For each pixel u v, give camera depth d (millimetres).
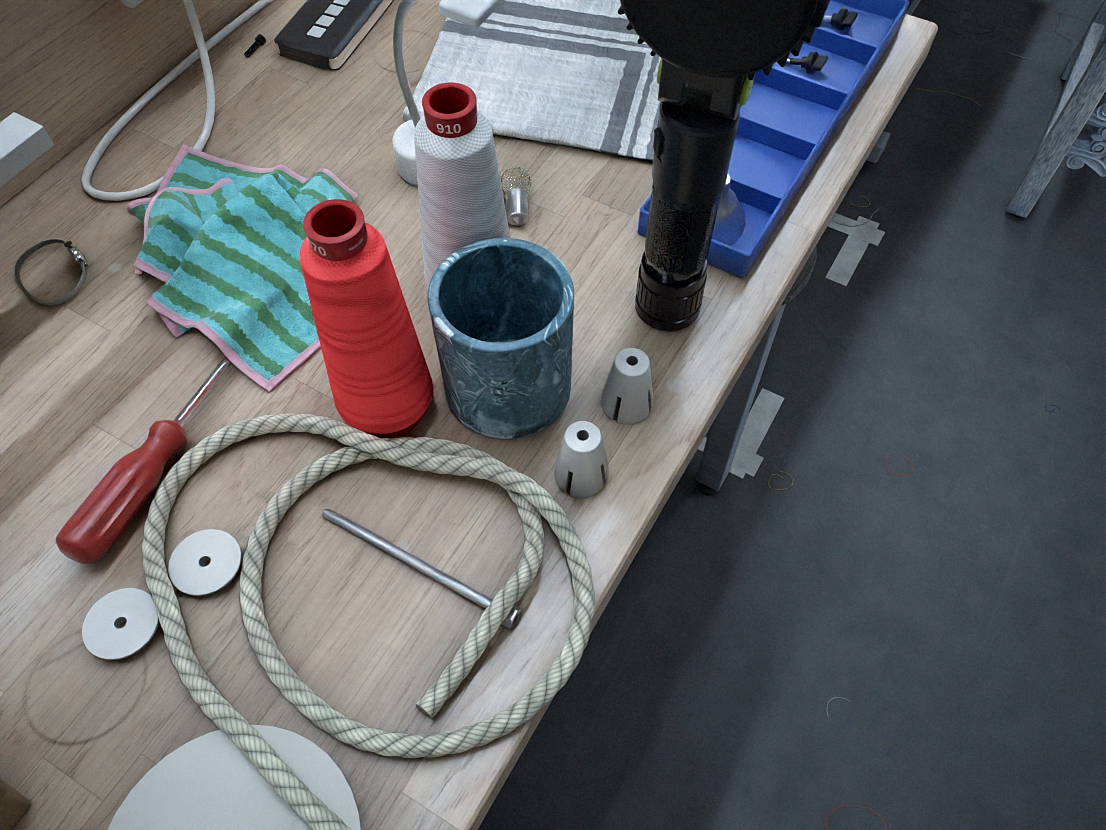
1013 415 1521
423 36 780
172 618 500
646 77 745
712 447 1330
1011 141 1860
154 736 480
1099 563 1384
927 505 1435
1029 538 1405
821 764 1234
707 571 1378
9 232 664
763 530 1413
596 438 520
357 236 441
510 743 477
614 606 1349
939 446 1490
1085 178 1804
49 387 594
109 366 603
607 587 522
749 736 1253
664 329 613
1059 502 1437
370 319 475
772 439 1498
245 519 544
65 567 529
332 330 481
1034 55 1997
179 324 616
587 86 739
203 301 617
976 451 1485
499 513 546
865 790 1217
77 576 526
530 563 510
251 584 511
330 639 506
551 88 738
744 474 1463
